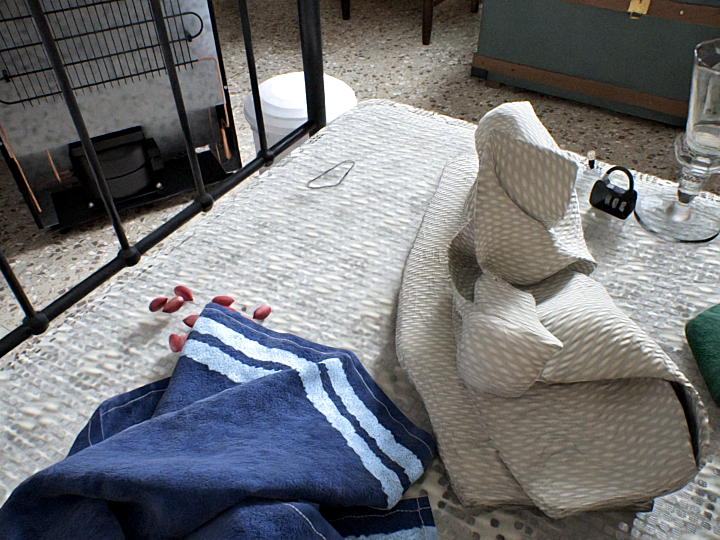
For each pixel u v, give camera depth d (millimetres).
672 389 404
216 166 1697
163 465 398
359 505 412
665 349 540
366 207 714
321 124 1055
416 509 436
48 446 498
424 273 571
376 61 2234
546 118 1897
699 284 593
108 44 1315
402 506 438
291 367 515
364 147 792
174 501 380
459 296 480
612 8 1700
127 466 398
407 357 499
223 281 618
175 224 857
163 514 383
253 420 459
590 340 438
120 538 384
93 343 575
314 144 832
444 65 2190
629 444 414
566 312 462
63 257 1495
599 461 414
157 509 388
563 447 429
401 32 2412
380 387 527
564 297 493
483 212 481
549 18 1816
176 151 1717
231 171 1644
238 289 609
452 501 452
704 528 434
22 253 1511
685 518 430
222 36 2440
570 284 512
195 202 886
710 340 518
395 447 465
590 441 425
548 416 441
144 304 597
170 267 649
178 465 397
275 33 2446
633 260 633
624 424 422
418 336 512
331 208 701
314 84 1004
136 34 1329
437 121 860
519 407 448
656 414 410
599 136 1811
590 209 681
